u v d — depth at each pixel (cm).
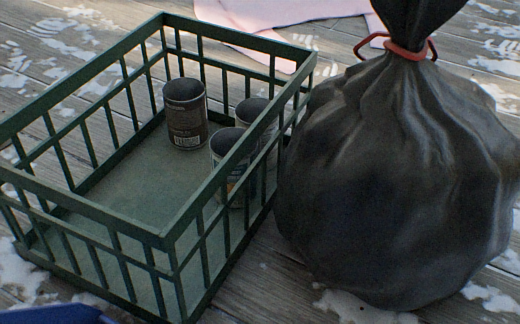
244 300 70.0
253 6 134.7
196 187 85.0
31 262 73.7
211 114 97.2
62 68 112.8
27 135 96.1
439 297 64.0
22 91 106.0
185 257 57.0
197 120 88.2
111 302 68.7
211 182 56.6
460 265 59.7
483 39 126.1
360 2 137.7
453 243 57.3
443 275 61.6
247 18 129.5
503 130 56.7
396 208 53.4
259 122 64.4
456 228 56.8
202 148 92.4
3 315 49.9
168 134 95.2
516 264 75.2
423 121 53.3
